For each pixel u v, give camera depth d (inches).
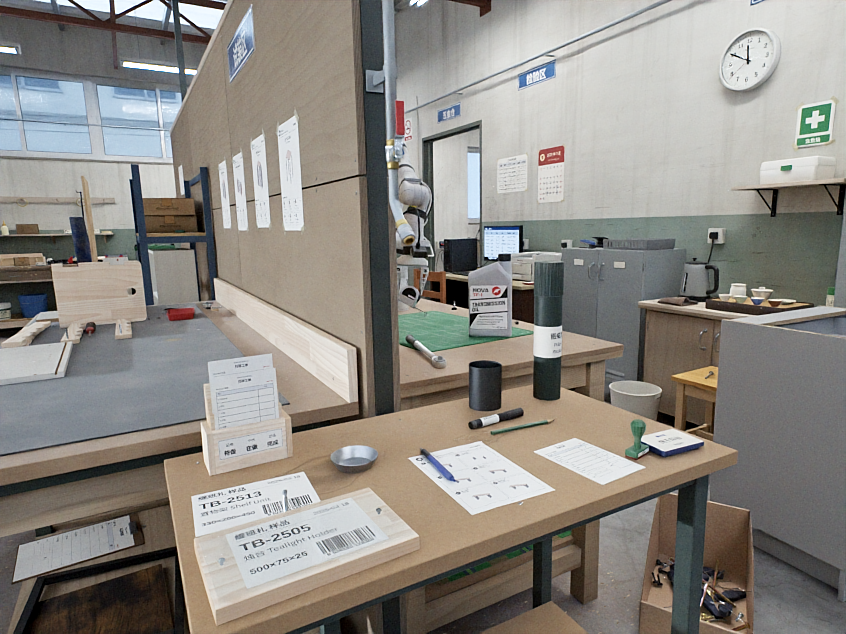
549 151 168.35
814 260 107.00
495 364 47.23
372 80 41.71
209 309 101.25
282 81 58.43
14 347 67.72
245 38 70.88
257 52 66.65
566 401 47.71
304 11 49.83
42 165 256.14
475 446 38.43
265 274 75.43
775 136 111.05
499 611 65.43
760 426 73.20
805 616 64.19
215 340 72.25
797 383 68.46
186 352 65.56
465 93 205.39
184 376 54.89
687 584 38.79
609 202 149.81
